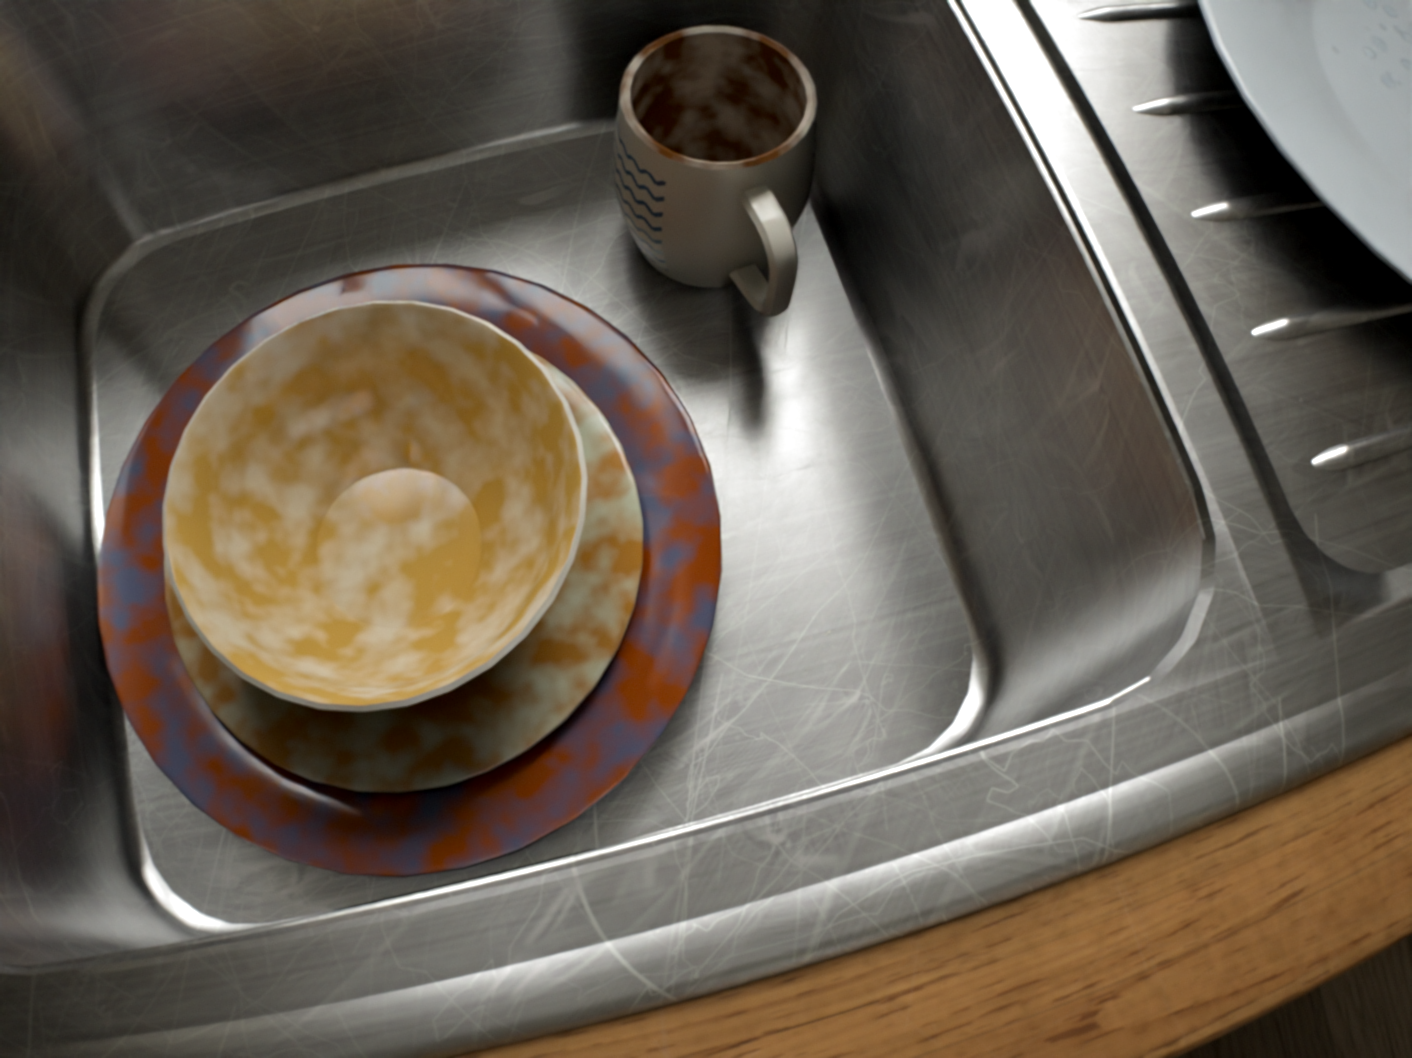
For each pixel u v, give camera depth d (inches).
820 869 10.58
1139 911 10.59
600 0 19.07
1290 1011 43.27
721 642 18.34
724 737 17.81
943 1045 10.10
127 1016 9.71
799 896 10.47
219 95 18.24
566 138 21.70
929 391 18.67
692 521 18.22
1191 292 13.32
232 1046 9.64
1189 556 12.30
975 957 10.41
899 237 18.38
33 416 17.11
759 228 17.38
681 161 17.08
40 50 15.76
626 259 20.76
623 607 17.48
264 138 19.51
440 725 16.91
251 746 16.48
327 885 16.72
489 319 19.48
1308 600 11.71
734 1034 10.10
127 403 19.42
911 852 10.67
